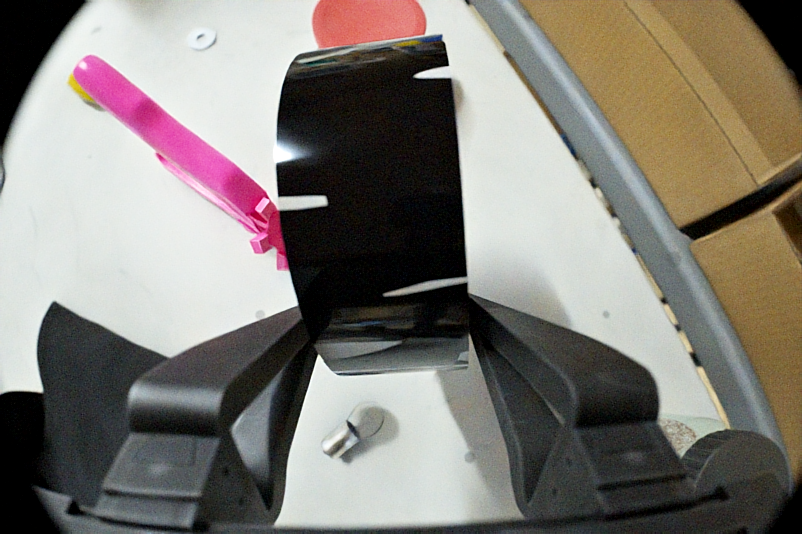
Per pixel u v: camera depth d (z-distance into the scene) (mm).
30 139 276
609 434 71
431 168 94
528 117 323
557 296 289
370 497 245
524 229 299
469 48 334
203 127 292
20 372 236
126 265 262
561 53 340
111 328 252
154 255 266
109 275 259
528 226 300
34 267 254
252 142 293
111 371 219
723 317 301
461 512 249
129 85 177
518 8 353
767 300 257
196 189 268
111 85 171
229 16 319
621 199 340
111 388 216
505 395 113
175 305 260
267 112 300
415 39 113
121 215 270
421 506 247
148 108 183
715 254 287
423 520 245
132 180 277
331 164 96
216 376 74
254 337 96
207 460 65
